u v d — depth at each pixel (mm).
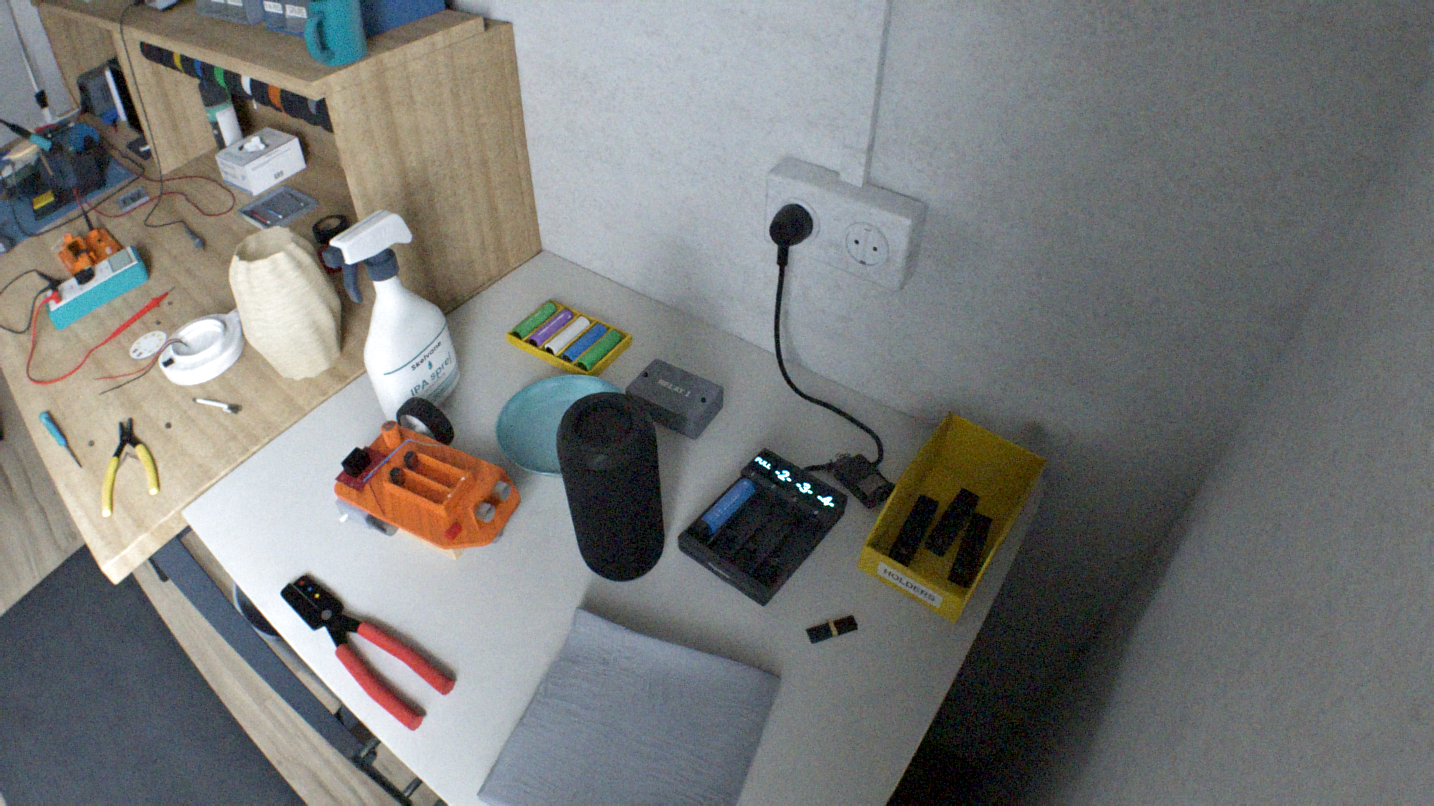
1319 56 418
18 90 2379
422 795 1174
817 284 811
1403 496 253
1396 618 218
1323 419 395
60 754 1076
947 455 772
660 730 558
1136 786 418
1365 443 317
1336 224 472
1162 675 496
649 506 610
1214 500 589
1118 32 497
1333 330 436
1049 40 531
